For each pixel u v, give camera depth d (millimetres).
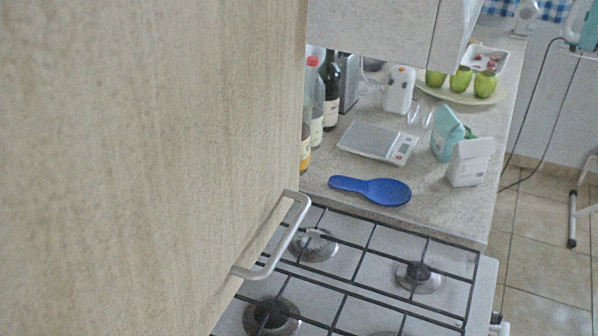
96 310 344
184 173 404
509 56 2135
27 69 245
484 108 1828
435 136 1574
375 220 1371
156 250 395
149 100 337
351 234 1377
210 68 399
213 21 386
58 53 259
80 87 278
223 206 488
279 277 1257
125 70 308
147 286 397
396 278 1272
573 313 2282
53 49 256
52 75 259
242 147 493
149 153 353
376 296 1230
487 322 1193
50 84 259
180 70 362
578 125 2808
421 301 1226
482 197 1472
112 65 297
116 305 365
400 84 1692
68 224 297
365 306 1207
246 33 440
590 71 2644
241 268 546
